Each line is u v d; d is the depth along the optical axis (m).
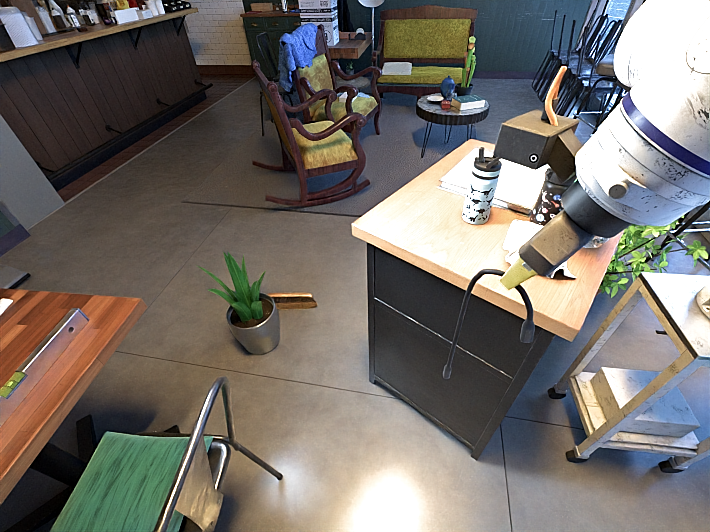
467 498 1.248
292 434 1.437
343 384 1.597
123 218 2.700
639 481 1.268
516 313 0.756
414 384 1.332
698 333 0.840
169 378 1.649
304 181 2.525
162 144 3.771
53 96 2.935
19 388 0.779
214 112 4.501
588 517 1.194
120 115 3.597
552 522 1.187
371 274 1.098
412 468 1.327
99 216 2.734
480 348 0.954
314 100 2.801
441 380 1.184
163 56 4.079
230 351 1.751
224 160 3.388
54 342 0.859
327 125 2.762
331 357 1.706
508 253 0.852
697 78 0.200
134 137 3.809
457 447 1.378
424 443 1.393
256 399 1.556
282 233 2.482
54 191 2.806
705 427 1.400
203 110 4.579
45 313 0.985
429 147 3.450
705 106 0.200
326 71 3.350
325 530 1.193
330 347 1.749
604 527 1.172
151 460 0.873
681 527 1.163
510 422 1.443
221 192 2.924
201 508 0.757
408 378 1.337
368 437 1.418
